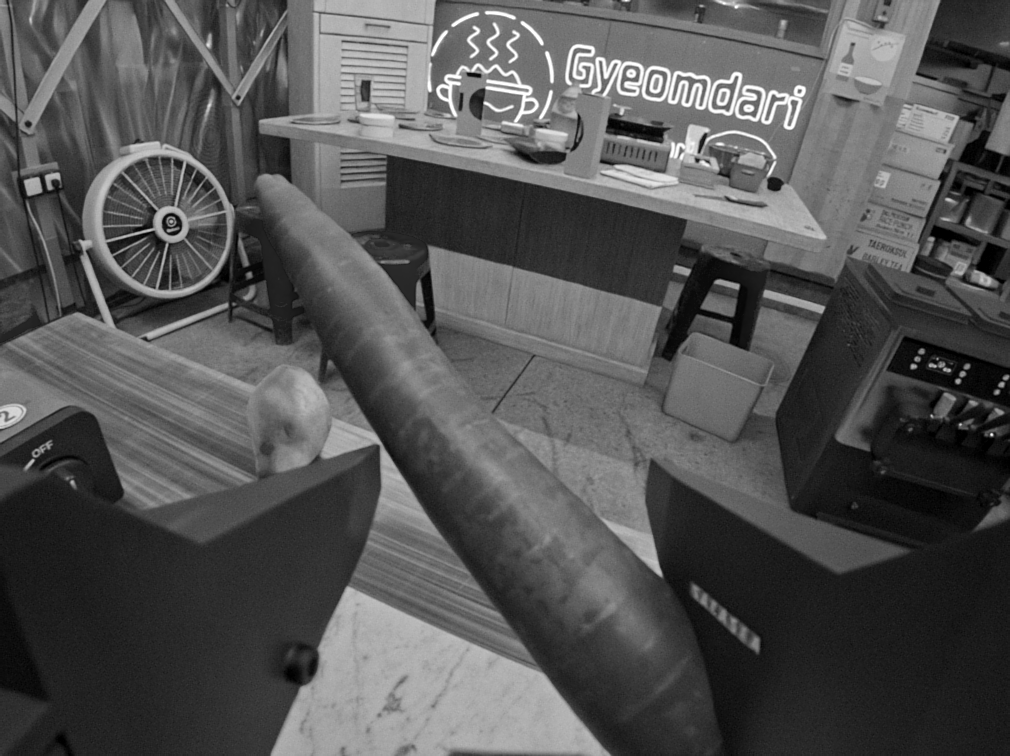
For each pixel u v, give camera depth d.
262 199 0.129
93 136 2.900
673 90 2.601
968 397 1.144
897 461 1.214
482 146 1.671
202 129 2.835
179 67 2.551
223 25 2.055
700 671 0.077
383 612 0.307
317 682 0.265
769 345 2.478
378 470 0.107
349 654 0.282
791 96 2.411
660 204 1.399
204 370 0.491
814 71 2.320
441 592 0.326
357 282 0.112
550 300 1.989
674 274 3.034
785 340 2.556
